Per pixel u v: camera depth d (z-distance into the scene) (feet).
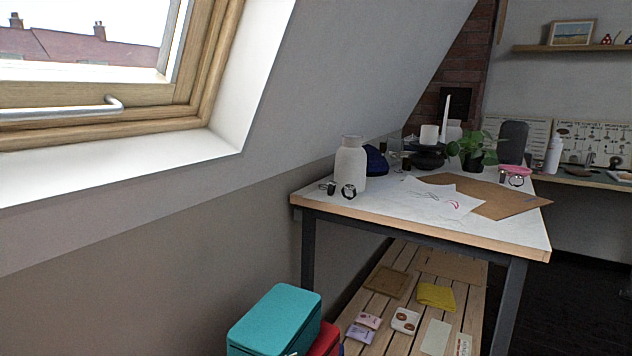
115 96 1.964
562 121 7.555
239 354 2.161
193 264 2.507
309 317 2.431
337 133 4.063
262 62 2.222
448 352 4.159
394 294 5.201
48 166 1.584
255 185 3.022
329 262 4.885
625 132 7.024
